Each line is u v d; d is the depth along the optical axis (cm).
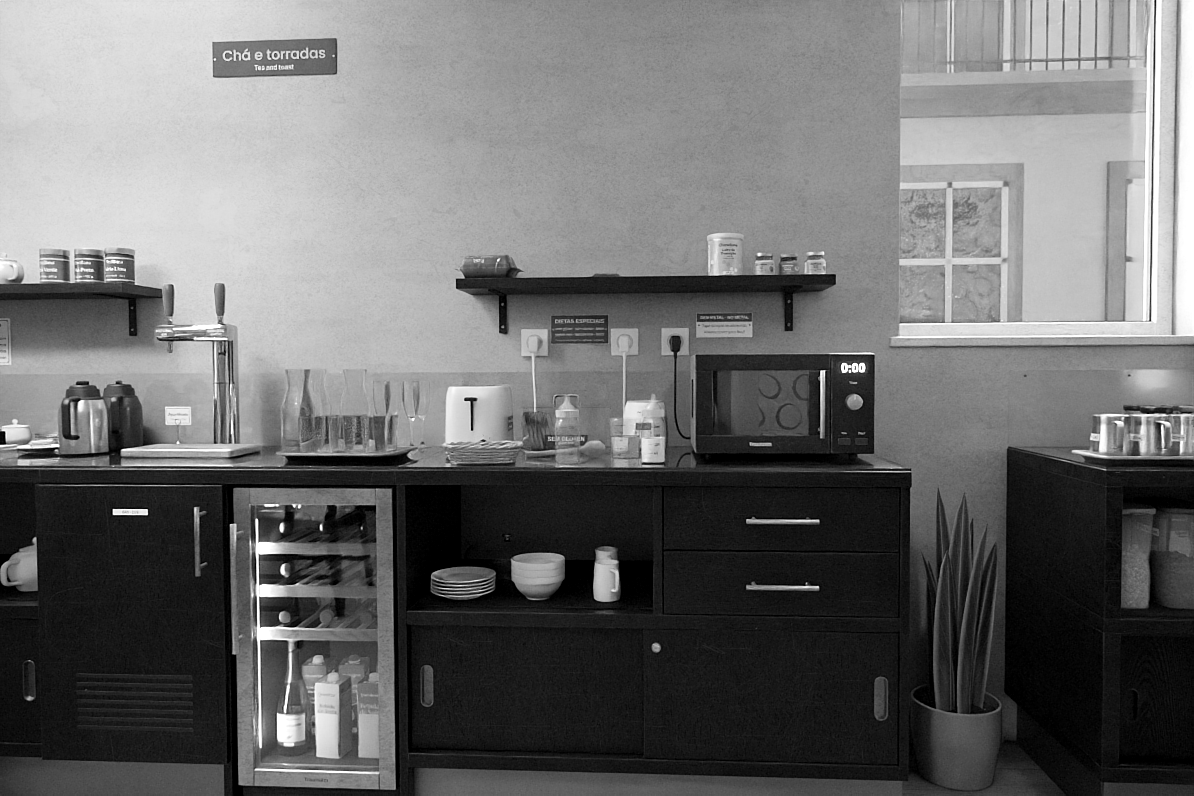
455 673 215.4
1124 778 204.7
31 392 280.8
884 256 261.1
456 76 268.1
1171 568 211.9
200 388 276.9
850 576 205.6
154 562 215.2
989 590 240.5
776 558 206.6
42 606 217.6
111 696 217.1
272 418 275.6
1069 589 220.8
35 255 279.2
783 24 260.9
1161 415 215.2
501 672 214.6
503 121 267.6
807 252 262.6
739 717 208.8
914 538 263.2
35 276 279.4
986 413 260.6
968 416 261.0
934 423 261.7
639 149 265.0
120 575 215.9
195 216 275.2
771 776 208.3
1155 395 257.1
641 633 211.9
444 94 268.6
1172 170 272.3
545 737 214.4
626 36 264.2
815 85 260.9
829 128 261.0
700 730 209.5
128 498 215.1
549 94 266.4
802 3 260.3
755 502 206.5
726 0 261.8
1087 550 211.5
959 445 261.4
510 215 268.4
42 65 277.0
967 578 236.9
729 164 263.3
